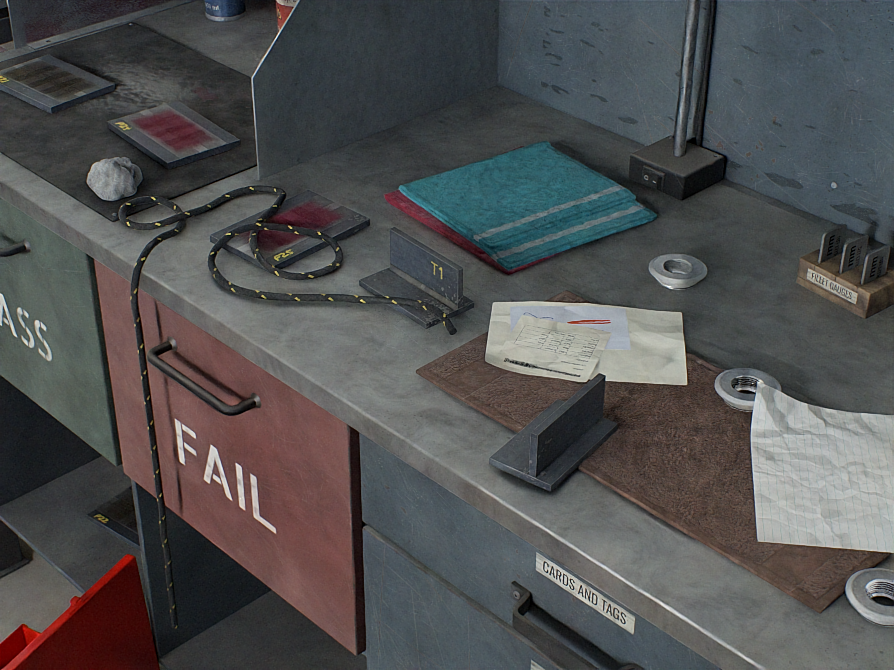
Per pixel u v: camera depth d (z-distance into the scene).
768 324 1.648
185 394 1.817
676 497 1.387
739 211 1.866
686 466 1.426
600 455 1.440
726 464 1.429
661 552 1.332
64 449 2.596
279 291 1.700
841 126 1.778
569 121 2.083
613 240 1.803
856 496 1.389
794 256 1.773
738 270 1.745
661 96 1.964
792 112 1.822
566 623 1.422
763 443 1.456
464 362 1.572
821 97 1.783
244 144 2.007
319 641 2.282
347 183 1.923
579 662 1.370
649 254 1.775
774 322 1.652
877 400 1.529
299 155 1.962
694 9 1.805
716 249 1.786
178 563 2.197
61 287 1.958
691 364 1.571
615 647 1.380
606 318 1.643
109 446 2.041
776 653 1.229
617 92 2.018
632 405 1.509
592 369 1.557
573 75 2.065
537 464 1.390
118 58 2.249
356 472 1.614
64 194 1.893
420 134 2.045
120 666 2.170
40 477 2.583
